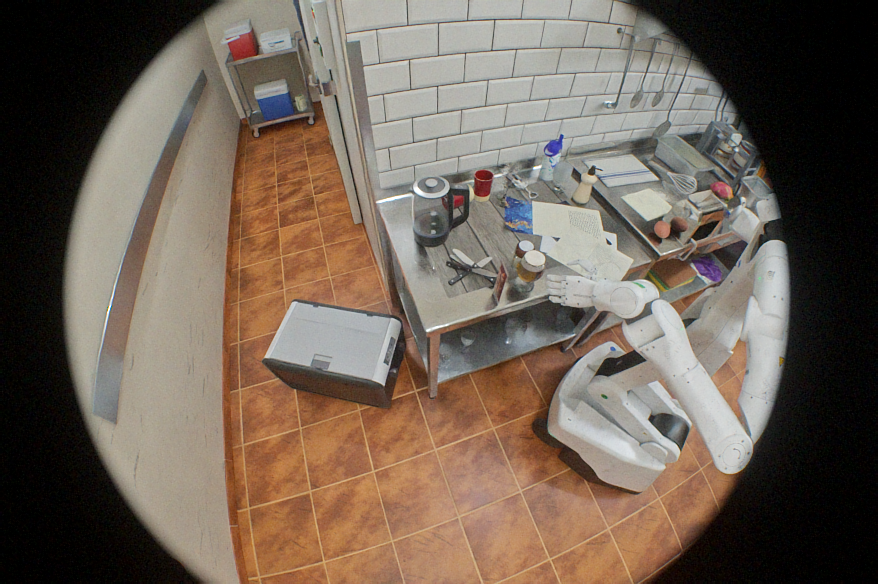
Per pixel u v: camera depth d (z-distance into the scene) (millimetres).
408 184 1361
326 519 1426
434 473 1547
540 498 1467
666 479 1473
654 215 1291
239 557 1275
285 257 2386
